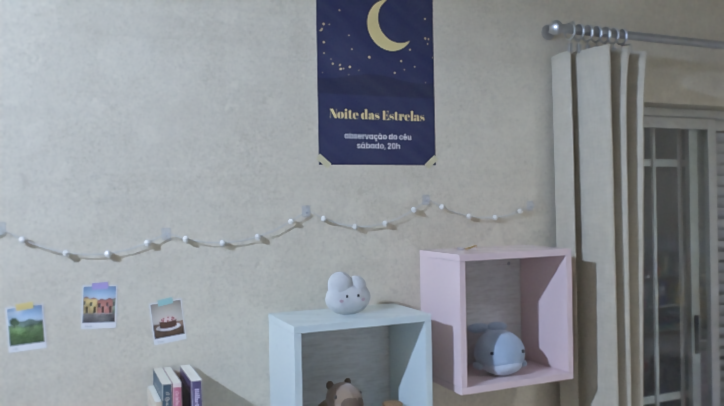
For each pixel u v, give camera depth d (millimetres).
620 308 1663
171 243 1403
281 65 1498
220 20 1445
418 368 1461
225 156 1448
